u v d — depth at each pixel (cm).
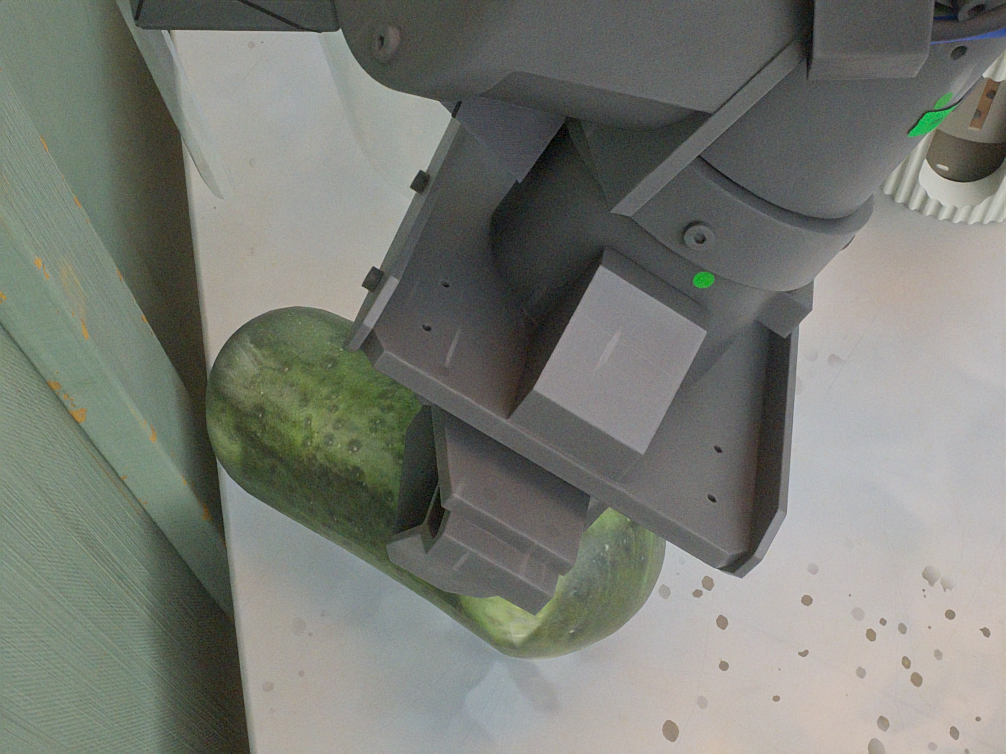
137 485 45.6
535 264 28.8
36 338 36.4
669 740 40.8
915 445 44.0
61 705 34.8
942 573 42.3
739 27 21.3
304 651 42.5
